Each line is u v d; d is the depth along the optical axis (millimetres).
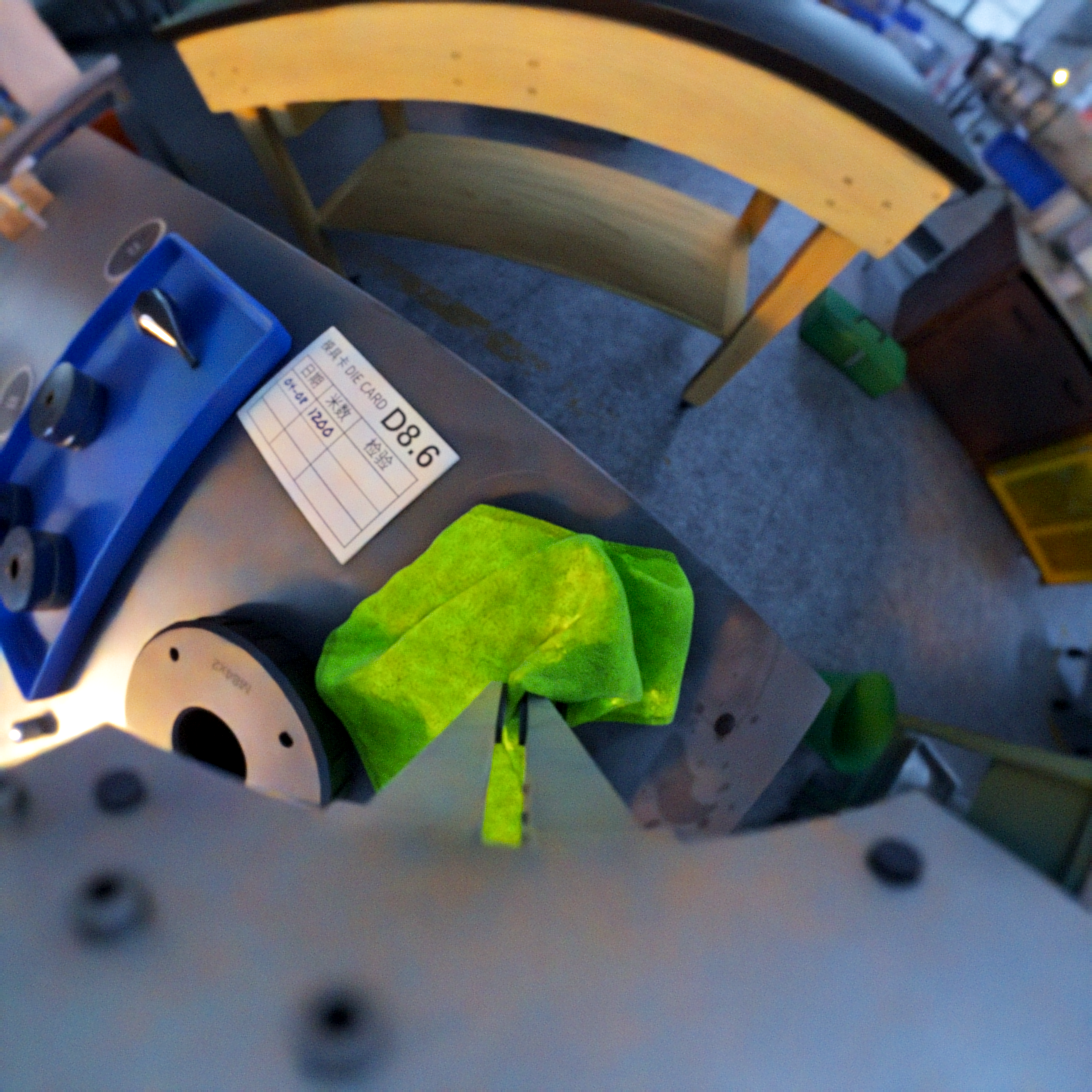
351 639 148
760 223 759
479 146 825
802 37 200
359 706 141
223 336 178
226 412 166
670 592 141
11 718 138
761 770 145
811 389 1110
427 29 277
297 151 1333
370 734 145
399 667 133
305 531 163
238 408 173
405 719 144
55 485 163
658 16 201
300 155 1324
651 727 150
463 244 751
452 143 829
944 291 794
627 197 789
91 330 170
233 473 167
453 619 134
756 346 675
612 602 127
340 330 180
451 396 174
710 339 1129
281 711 121
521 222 763
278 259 191
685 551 163
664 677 141
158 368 176
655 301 727
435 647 132
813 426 1086
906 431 1097
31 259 211
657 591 140
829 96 201
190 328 180
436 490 166
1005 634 951
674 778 146
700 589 160
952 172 187
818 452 1070
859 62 201
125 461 166
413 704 142
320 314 182
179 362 176
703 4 200
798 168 304
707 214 788
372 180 799
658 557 160
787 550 1016
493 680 136
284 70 340
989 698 904
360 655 148
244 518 164
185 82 1682
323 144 1336
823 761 901
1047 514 771
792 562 1010
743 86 246
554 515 165
